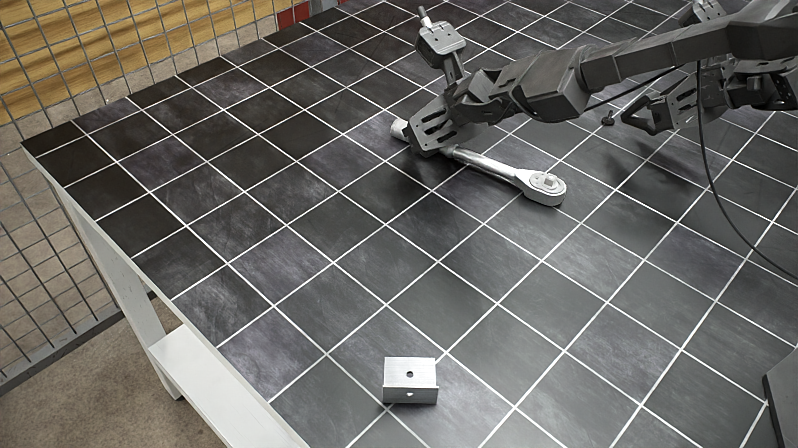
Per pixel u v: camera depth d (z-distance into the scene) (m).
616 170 0.805
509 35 1.062
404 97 0.919
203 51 2.388
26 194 1.787
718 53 0.453
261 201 0.751
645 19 1.114
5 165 1.878
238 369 0.583
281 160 0.808
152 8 1.072
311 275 0.668
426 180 0.784
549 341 0.612
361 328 0.619
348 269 0.675
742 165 0.817
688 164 0.816
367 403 0.560
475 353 0.600
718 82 0.702
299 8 1.841
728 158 0.827
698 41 0.459
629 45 0.530
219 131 0.851
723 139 0.858
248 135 0.846
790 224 0.738
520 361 0.595
